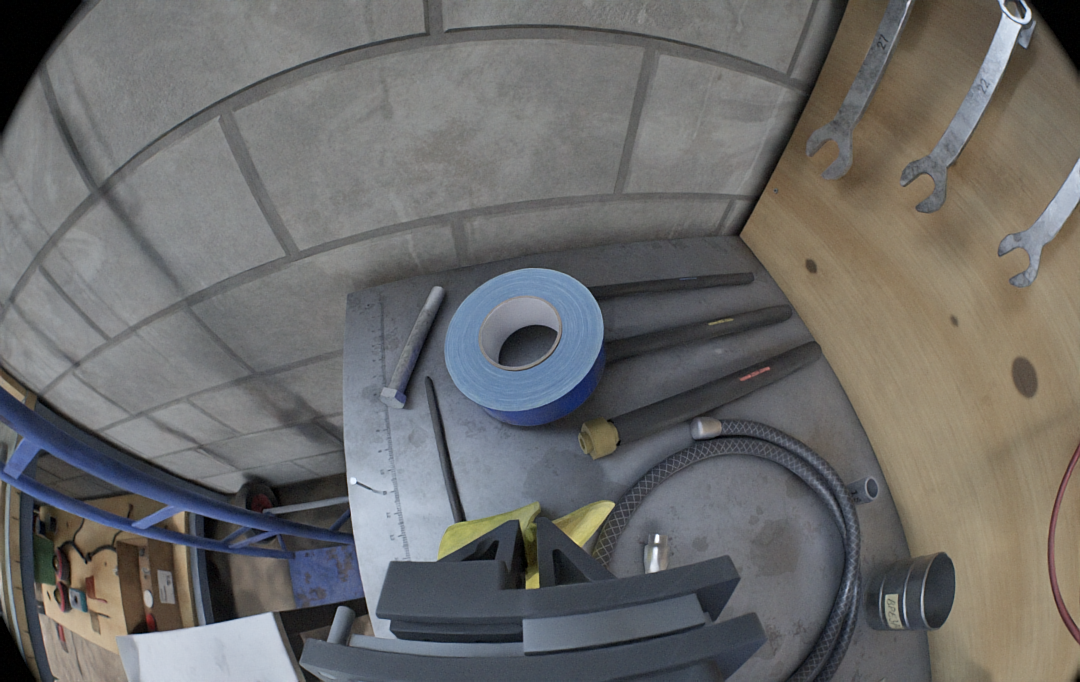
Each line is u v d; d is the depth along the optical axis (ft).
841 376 1.207
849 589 0.756
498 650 0.208
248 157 0.683
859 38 0.541
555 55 0.763
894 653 0.647
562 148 1.071
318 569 2.634
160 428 1.472
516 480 0.965
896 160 0.685
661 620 0.207
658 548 0.831
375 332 1.168
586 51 0.767
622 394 1.122
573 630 0.207
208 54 0.341
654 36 0.740
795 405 1.151
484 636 0.229
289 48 0.473
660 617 0.209
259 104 0.563
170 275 0.813
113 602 1.197
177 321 0.989
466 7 0.569
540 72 0.804
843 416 1.144
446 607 0.218
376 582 0.782
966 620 0.479
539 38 0.711
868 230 0.912
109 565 1.406
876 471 1.030
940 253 0.650
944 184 0.489
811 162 1.045
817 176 1.047
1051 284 0.259
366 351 1.128
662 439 1.056
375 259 1.235
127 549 1.512
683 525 0.928
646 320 1.279
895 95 0.557
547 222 1.359
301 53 0.504
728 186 1.388
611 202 1.357
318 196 0.913
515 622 0.218
